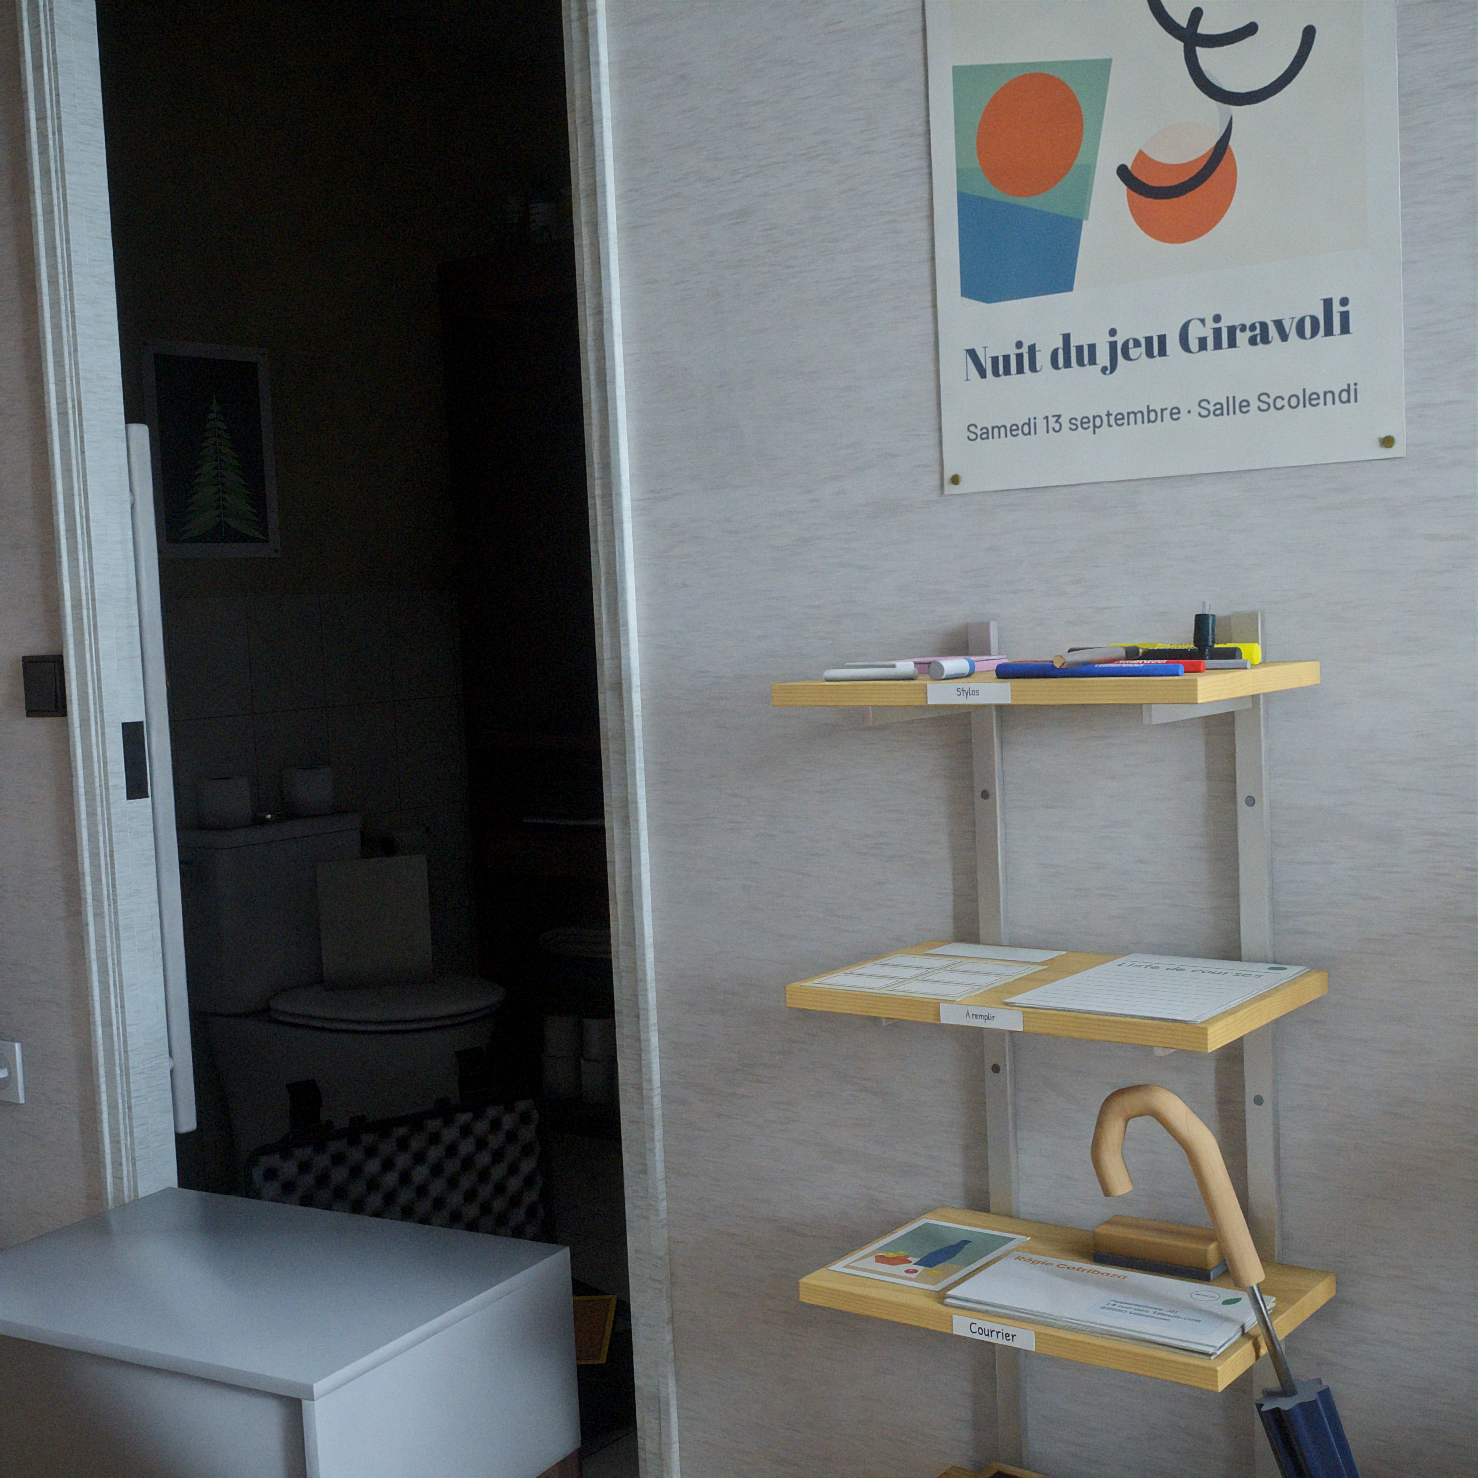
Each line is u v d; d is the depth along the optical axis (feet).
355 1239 7.140
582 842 14.119
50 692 8.250
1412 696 4.852
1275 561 5.033
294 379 13.910
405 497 14.761
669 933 6.367
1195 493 5.147
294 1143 9.321
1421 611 4.820
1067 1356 4.717
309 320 14.014
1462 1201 4.887
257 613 13.665
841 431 5.796
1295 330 4.942
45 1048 8.572
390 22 14.375
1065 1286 4.975
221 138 13.392
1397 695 4.874
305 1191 9.359
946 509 5.604
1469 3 4.628
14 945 8.647
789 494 5.929
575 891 15.574
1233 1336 4.628
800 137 5.792
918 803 5.748
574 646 15.543
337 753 14.251
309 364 14.017
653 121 6.116
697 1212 6.399
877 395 5.710
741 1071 6.237
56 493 8.100
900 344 5.648
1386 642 4.879
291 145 13.873
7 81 8.121
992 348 5.463
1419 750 4.853
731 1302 6.346
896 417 5.678
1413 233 4.752
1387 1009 4.959
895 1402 5.988
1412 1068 4.934
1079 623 5.383
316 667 14.089
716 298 6.029
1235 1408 5.308
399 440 14.708
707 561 6.140
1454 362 4.721
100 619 8.097
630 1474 8.858
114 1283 6.796
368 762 14.488
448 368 14.498
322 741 14.138
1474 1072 4.841
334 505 14.211
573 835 14.173
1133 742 5.317
